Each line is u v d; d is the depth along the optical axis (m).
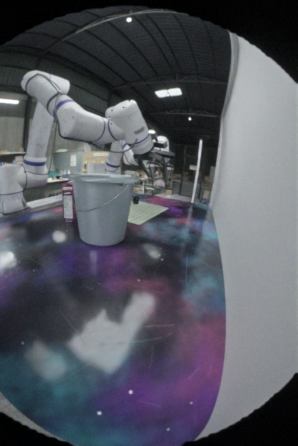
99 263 0.505
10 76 2.500
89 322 0.295
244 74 0.289
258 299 0.193
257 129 0.298
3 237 0.586
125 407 0.135
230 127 0.769
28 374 0.156
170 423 0.098
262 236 0.249
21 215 0.851
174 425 0.093
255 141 0.326
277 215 0.197
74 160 5.200
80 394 0.149
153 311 0.338
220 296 0.379
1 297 0.300
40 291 0.354
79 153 4.994
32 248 0.540
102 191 0.497
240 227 0.417
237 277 0.334
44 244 0.579
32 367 0.172
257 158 0.317
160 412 0.123
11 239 0.581
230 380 0.136
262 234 0.251
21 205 0.822
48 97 0.399
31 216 0.865
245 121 0.416
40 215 0.892
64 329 0.268
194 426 0.079
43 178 0.923
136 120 0.431
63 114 0.374
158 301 0.369
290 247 0.142
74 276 0.431
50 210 0.998
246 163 0.426
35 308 0.301
